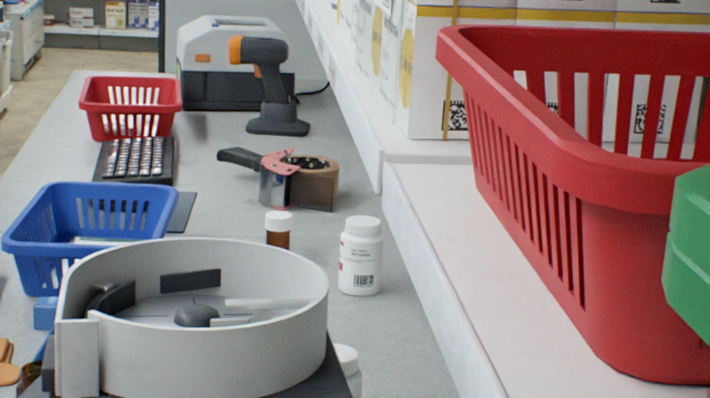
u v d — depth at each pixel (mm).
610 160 328
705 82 763
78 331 765
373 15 765
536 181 427
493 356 380
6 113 6282
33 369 1169
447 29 552
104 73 2746
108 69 7614
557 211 402
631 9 657
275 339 784
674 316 352
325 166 1889
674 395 360
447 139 664
